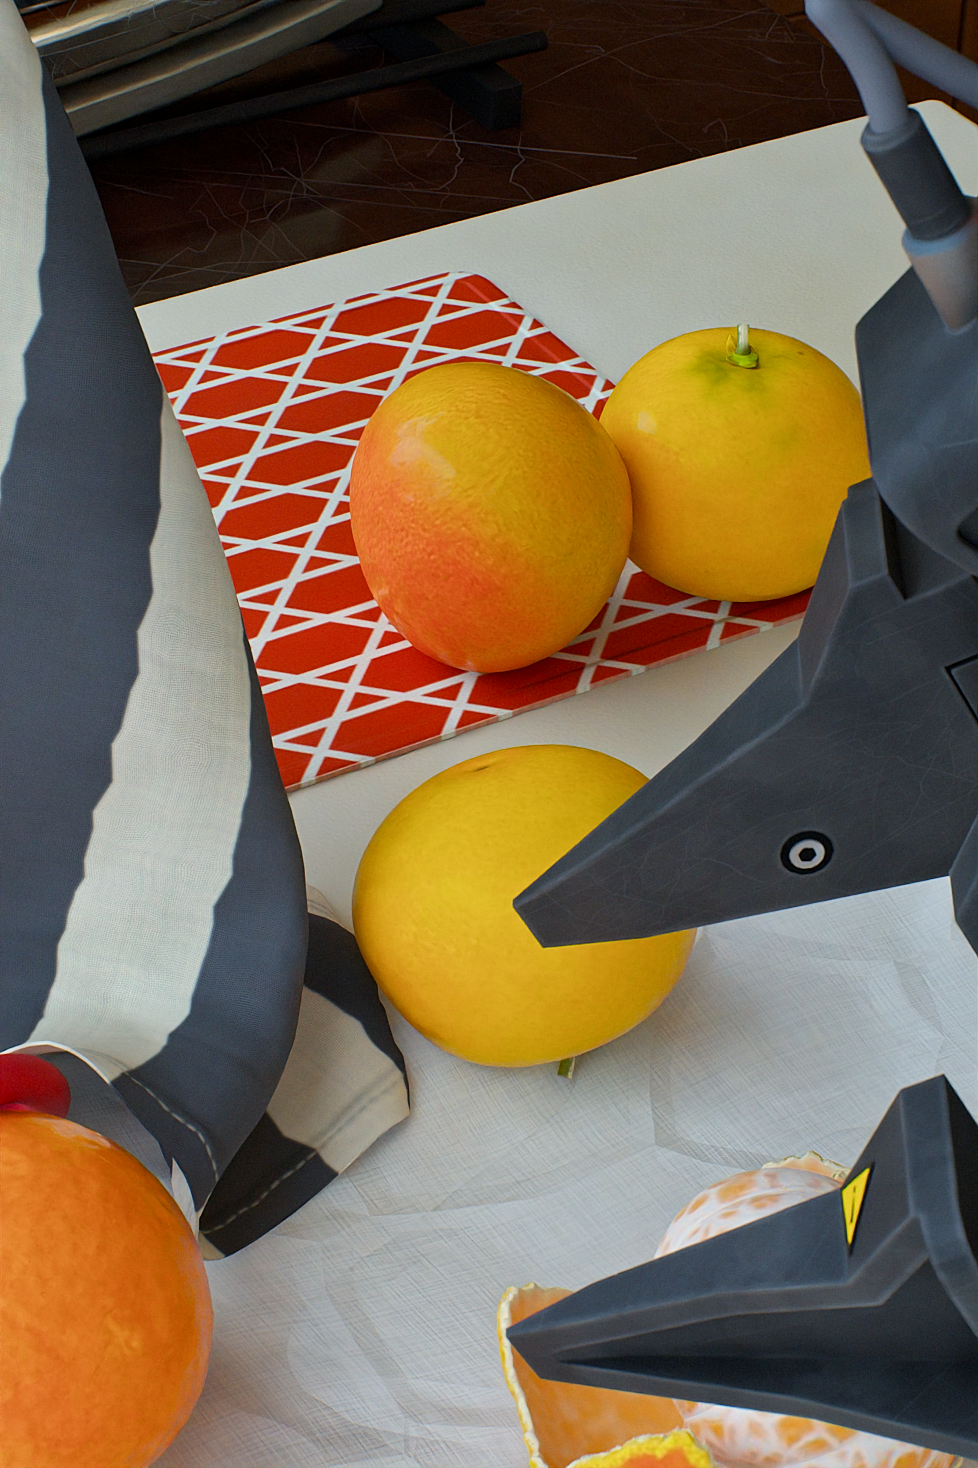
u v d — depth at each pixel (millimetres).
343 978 653
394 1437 579
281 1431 580
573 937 560
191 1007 612
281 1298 605
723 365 751
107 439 572
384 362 852
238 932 616
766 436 739
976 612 528
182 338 862
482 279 885
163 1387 538
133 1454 539
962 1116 446
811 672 537
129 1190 543
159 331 864
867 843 554
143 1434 538
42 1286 526
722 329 765
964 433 421
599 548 723
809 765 544
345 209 941
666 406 746
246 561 783
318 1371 590
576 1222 620
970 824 554
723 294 885
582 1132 640
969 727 542
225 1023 608
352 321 867
